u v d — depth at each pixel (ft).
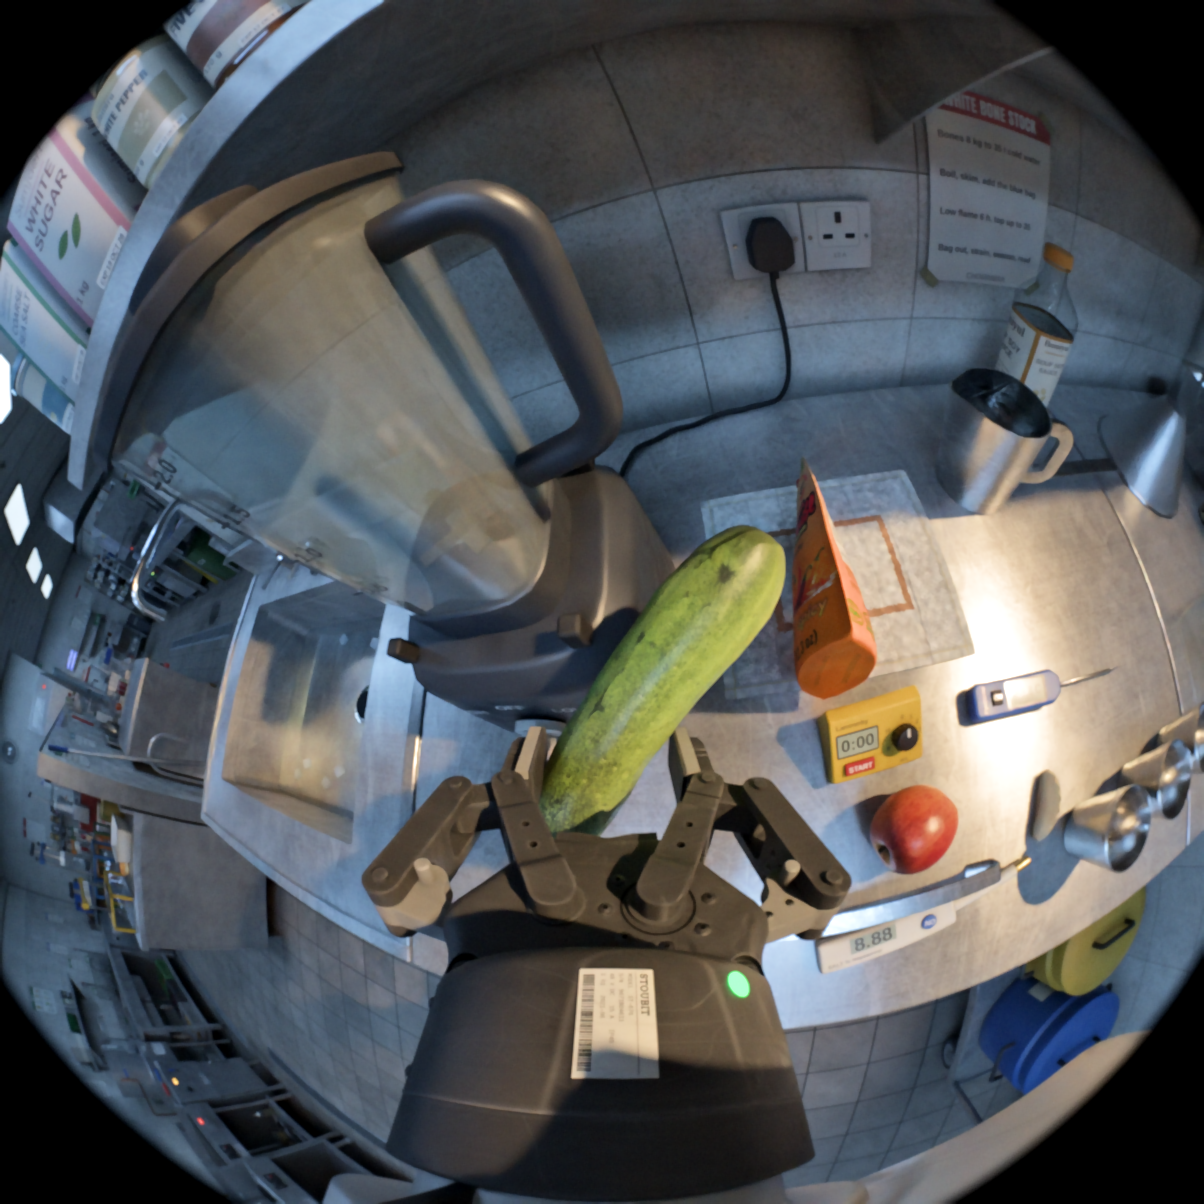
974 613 0.902
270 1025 3.040
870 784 0.853
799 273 1.061
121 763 3.412
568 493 0.926
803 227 0.878
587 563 0.816
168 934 2.125
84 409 0.400
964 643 0.876
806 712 1.014
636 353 1.465
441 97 0.465
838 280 1.047
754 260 0.982
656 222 0.967
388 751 1.488
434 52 0.219
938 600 0.962
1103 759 0.475
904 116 0.325
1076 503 0.803
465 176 0.791
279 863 1.421
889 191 0.661
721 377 1.542
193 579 11.395
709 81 0.483
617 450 1.737
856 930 0.653
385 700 1.614
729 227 0.934
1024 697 0.688
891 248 0.859
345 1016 3.100
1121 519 0.656
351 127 0.372
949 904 0.555
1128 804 0.291
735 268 1.071
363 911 1.173
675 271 1.132
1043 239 0.464
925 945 0.552
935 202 0.612
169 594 13.563
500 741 1.316
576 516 0.884
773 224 0.850
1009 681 0.732
